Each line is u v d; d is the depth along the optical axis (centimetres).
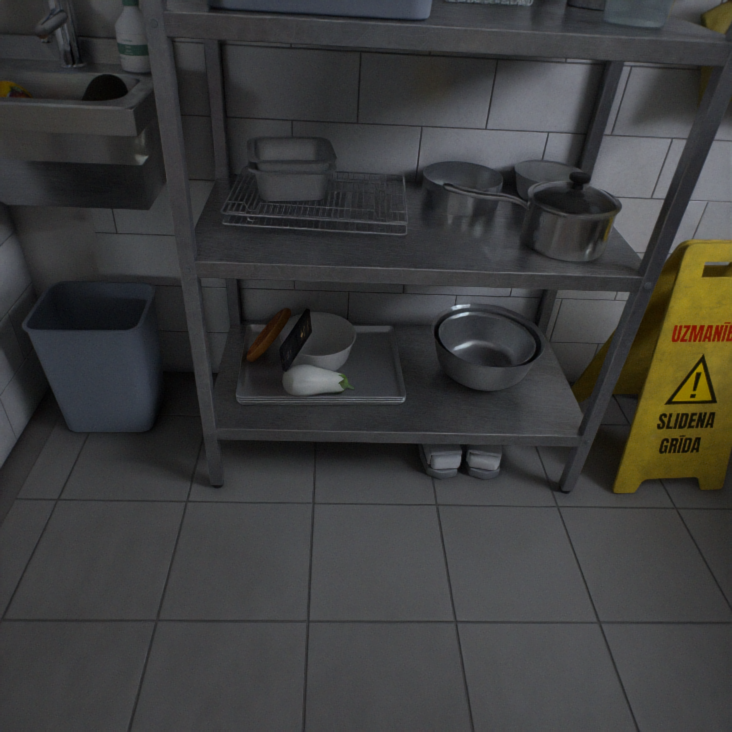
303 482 150.6
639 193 151.7
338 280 113.4
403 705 110.0
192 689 110.2
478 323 160.7
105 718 105.6
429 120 139.6
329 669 114.4
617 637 122.5
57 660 113.0
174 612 121.8
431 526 142.0
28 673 110.9
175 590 125.6
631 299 119.0
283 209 120.0
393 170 146.5
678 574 135.1
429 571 132.4
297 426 137.7
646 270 113.7
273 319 153.2
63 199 126.5
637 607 128.1
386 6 88.6
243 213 127.9
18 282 155.0
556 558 136.8
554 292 165.1
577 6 114.0
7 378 150.9
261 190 121.5
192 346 121.5
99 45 127.2
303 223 125.6
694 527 145.9
